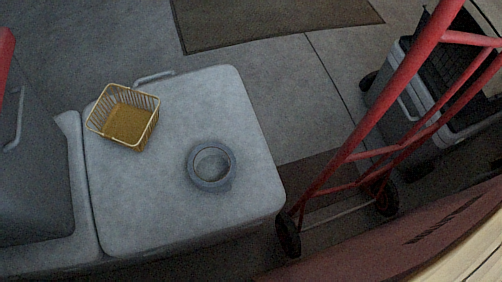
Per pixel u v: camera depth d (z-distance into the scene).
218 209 0.709
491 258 0.249
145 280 1.003
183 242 0.710
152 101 0.739
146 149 0.753
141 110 0.787
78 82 1.316
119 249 0.648
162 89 0.826
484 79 0.475
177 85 0.834
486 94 0.696
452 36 0.270
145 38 1.442
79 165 0.721
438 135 0.911
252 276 1.003
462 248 0.256
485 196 0.501
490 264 0.246
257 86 1.360
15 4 1.606
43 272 0.630
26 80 0.494
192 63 1.389
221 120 0.799
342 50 1.494
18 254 0.597
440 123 0.663
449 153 1.306
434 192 1.218
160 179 0.726
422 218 0.725
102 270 0.904
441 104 0.467
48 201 0.526
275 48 1.458
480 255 0.252
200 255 1.061
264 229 1.117
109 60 1.376
